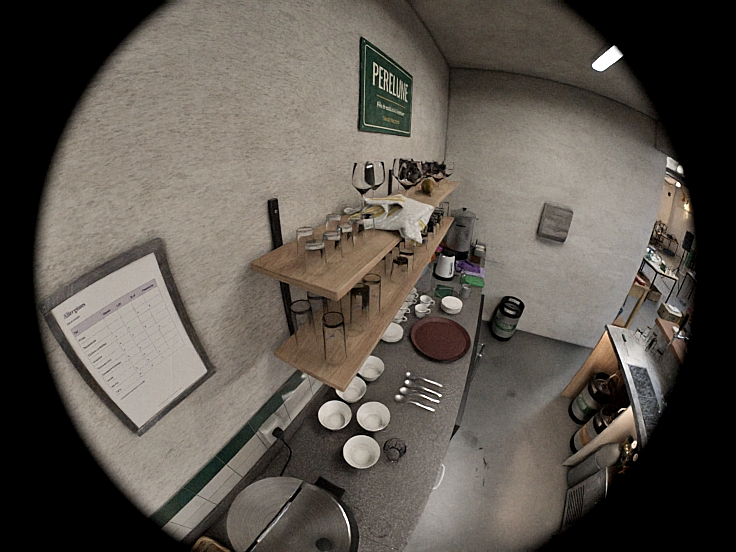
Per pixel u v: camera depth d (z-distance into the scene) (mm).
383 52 774
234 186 447
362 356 658
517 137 1890
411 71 1089
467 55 1483
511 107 1787
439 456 766
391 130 1024
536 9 578
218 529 430
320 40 499
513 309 2313
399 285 986
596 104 1324
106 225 236
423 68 1241
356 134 800
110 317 255
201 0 202
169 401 366
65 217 168
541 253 2222
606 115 1312
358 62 677
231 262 488
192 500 393
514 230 2281
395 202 748
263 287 594
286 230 624
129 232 276
